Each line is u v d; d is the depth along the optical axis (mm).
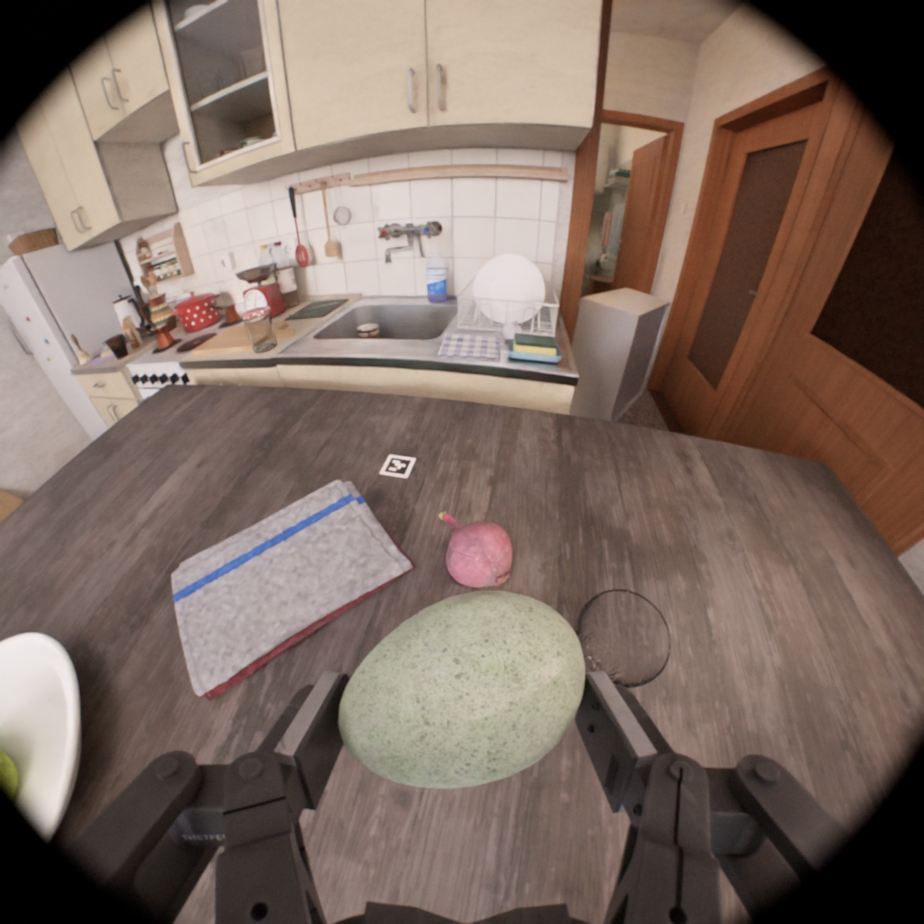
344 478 485
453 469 496
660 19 872
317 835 166
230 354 835
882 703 171
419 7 364
